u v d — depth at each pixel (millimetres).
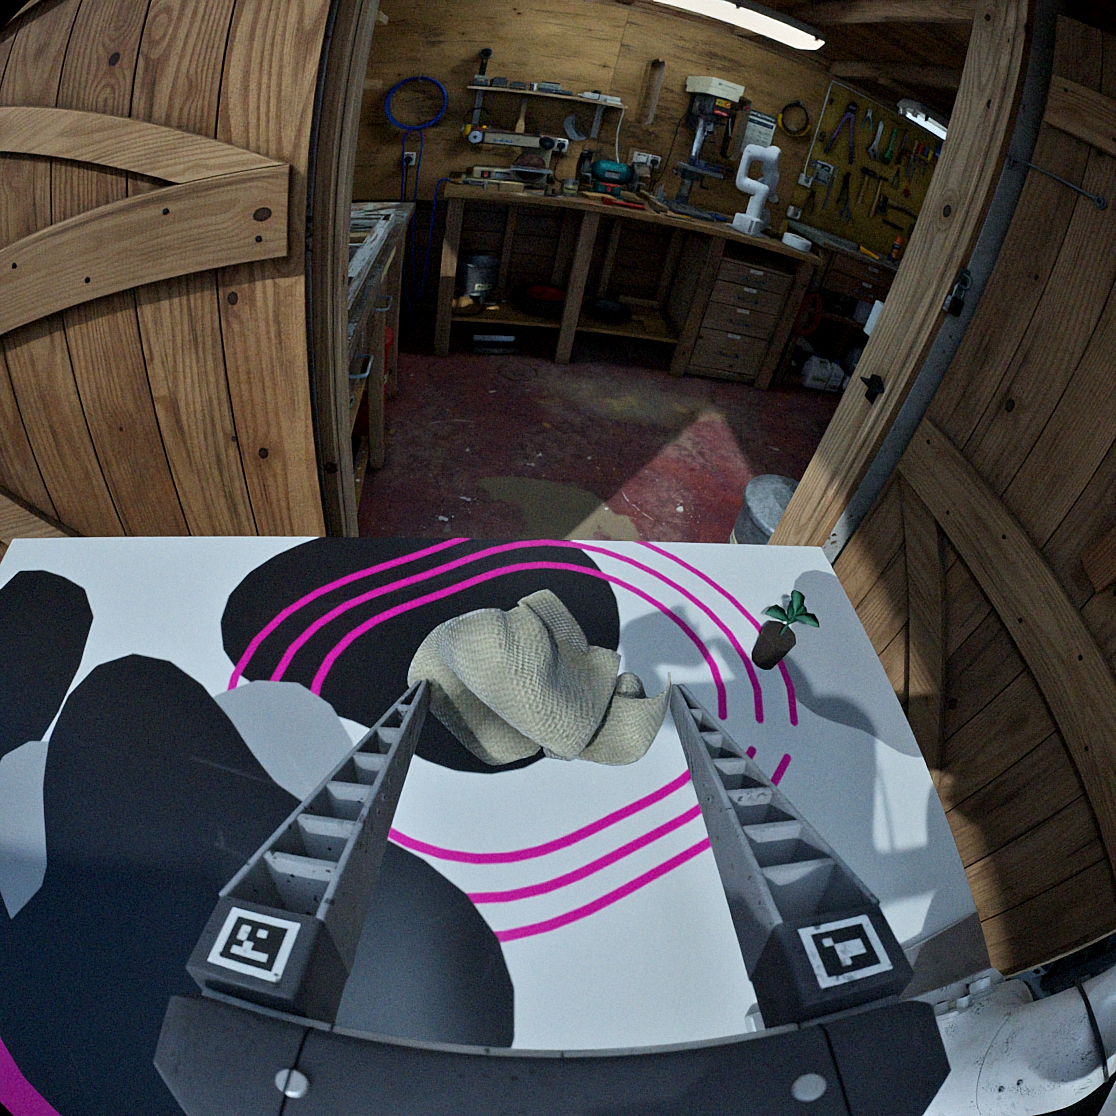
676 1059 64
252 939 81
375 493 1989
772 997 87
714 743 175
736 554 708
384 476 2059
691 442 2595
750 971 102
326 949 90
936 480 858
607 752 209
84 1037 179
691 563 681
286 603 534
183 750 403
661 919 395
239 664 476
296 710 460
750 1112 52
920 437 888
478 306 2796
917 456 900
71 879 281
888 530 1013
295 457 788
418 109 2199
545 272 3164
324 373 749
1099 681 522
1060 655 600
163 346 567
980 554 766
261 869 105
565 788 464
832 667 608
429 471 2122
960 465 800
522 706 181
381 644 527
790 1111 50
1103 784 482
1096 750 509
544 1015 327
